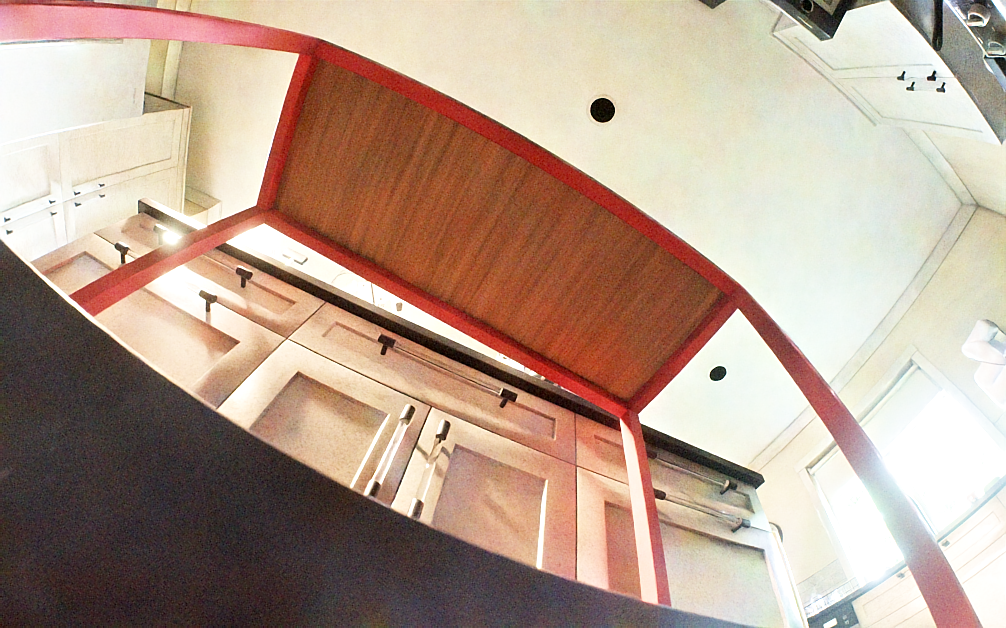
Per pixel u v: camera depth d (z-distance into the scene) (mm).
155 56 1851
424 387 765
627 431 800
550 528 616
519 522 612
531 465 716
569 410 897
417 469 609
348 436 609
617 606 130
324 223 753
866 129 1695
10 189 990
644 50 1785
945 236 1833
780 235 2155
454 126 630
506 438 751
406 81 573
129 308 575
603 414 900
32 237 1206
